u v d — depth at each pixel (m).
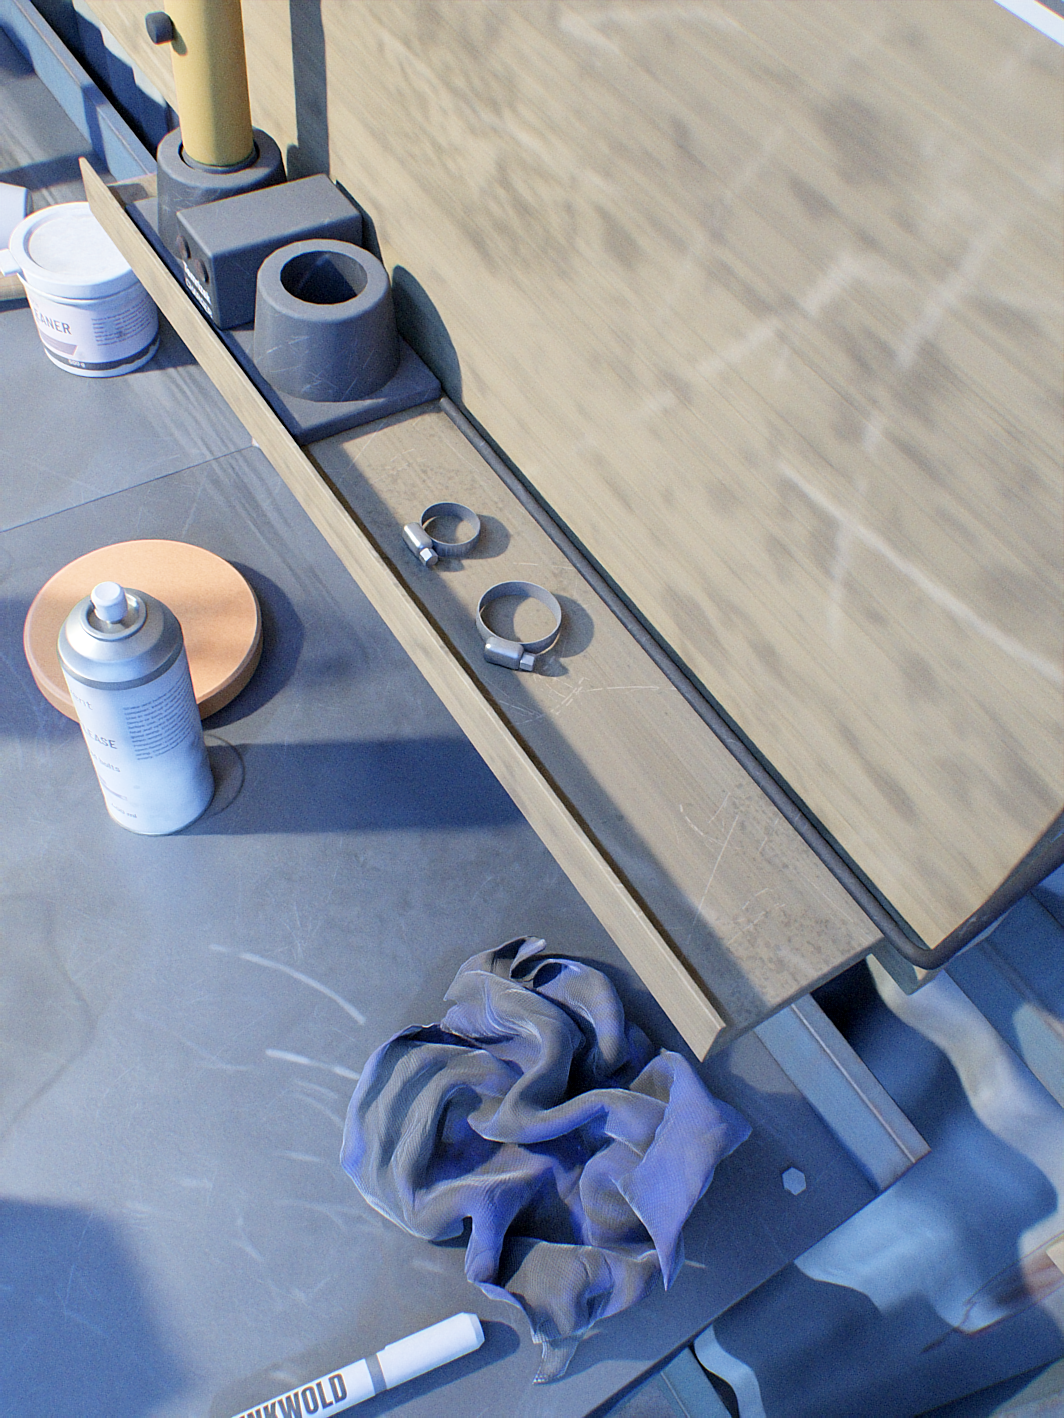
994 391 0.380
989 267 0.364
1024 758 0.431
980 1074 0.689
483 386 0.662
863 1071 0.658
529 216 0.559
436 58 0.573
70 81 1.141
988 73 0.340
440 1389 0.608
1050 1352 0.759
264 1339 0.614
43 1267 0.623
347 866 0.766
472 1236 0.612
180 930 0.732
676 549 0.565
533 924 0.755
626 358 0.539
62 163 1.153
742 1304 1.141
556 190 0.534
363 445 0.671
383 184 0.667
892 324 0.404
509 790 0.567
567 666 0.597
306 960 0.728
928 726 0.467
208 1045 0.695
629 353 0.536
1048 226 0.343
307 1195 0.654
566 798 0.555
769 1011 0.507
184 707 0.694
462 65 0.557
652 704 0.589
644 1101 0.647
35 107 1.201
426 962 0.735
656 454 0.549
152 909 0.738
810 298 0.431
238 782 0.793
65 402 0.975
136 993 0.708
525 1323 0.628
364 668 0.854
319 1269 0.634
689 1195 0.605
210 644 0.826
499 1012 0.678
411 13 0.576
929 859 0.499
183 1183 0.652
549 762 0.565
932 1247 0.831
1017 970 0.554
